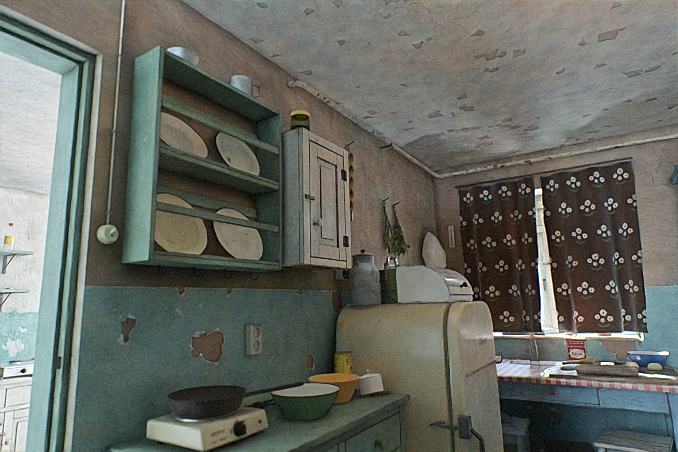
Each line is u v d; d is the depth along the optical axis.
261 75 1.934
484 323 2.072
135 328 1.292
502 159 3.460
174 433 1.128
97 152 1.260
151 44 1.463
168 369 1.368
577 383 2.318
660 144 2.910
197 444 1.078
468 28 1.802
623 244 2.921
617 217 2.965
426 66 2.087
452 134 2.948
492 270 3.312
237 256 1.543
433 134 2.942
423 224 3.415
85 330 1.171
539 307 3.103
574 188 3.118
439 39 1.877
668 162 2.873
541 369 2.704
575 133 2.992
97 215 1.238
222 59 1.739
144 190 1.265
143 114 1.324
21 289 3.365
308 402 1.354
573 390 2.368
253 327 1.651
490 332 2.146
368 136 2.773
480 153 3.348
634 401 2.219
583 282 2.967
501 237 3.314
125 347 1.259
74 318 1.186
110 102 1.313
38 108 2.199
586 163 3.134
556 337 3.063
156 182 1.261
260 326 1.684
